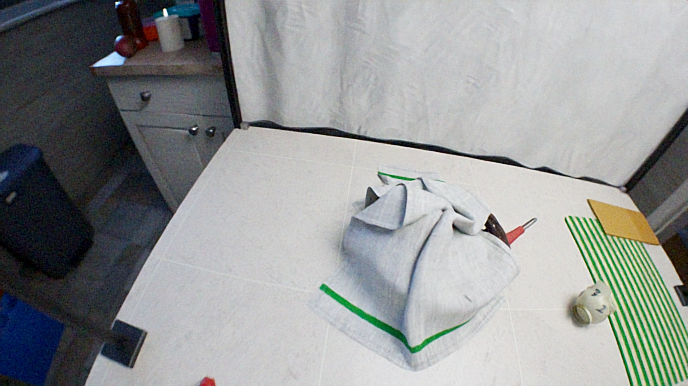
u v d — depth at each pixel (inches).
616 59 17.45
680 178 35.02
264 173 22.66
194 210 19.07
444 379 12.51
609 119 21.15
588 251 19.26
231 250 17.12
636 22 14.63
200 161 36.38
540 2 15.94
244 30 20.96
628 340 13.29
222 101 28.54
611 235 20.70
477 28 18.80
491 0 16.98
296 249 17.78
